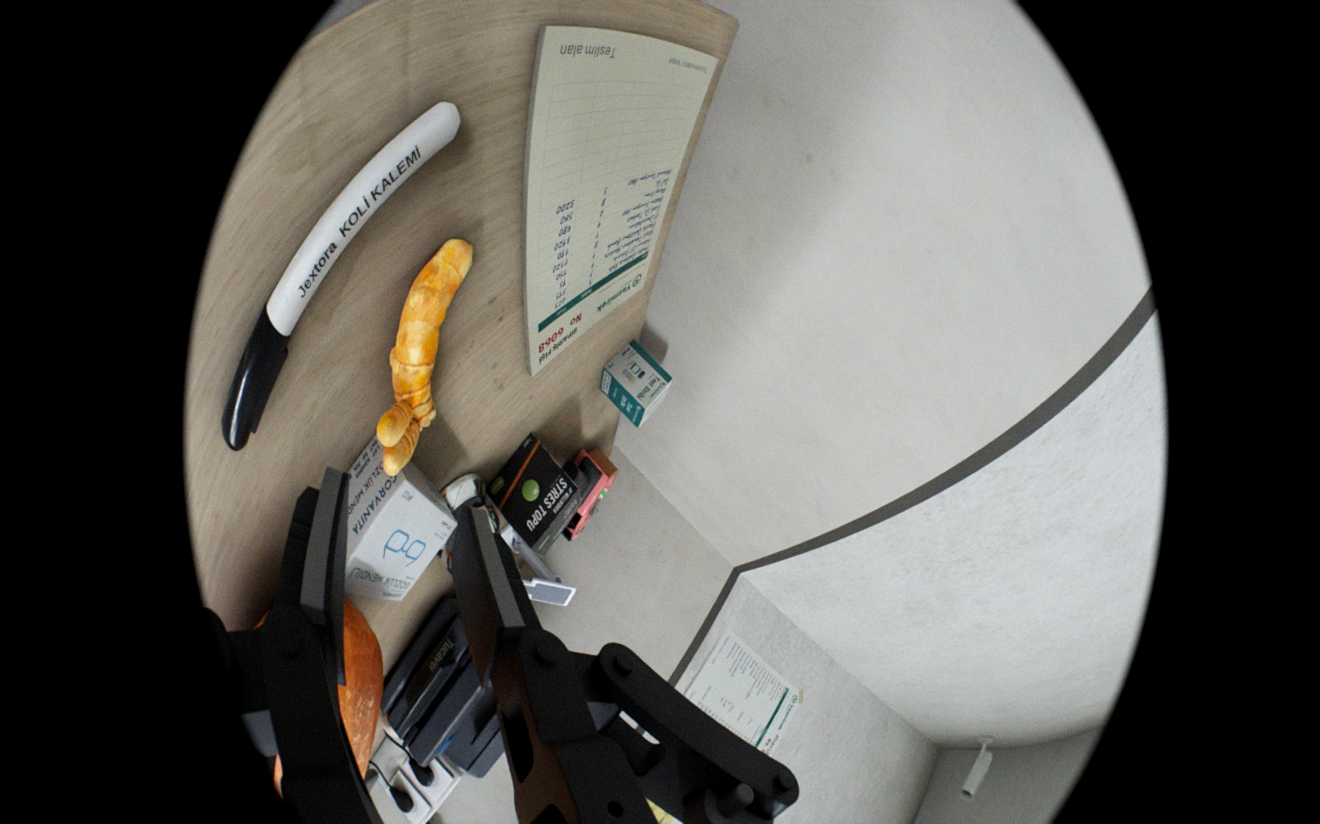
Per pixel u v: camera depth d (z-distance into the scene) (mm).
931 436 245
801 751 573
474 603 59
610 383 384
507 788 375
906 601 391
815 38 119
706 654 624
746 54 156
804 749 577
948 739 557
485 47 53
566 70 85
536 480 288
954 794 412
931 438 246
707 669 610
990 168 91
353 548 89
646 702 56
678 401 491
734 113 199
